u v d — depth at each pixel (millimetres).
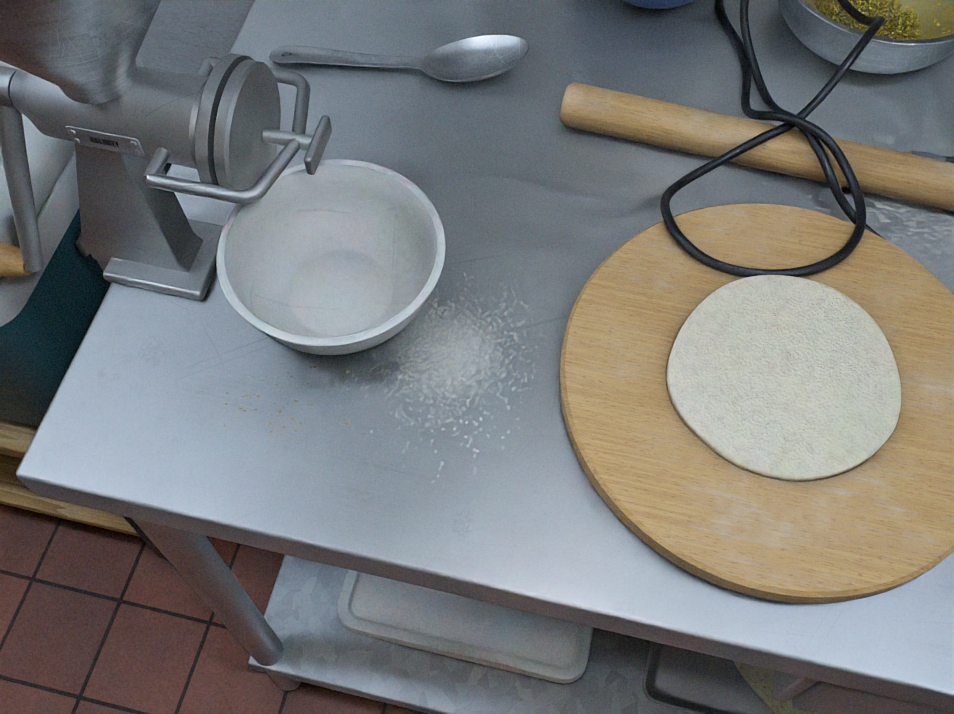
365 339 685
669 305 732
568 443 713
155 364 745
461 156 848
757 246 760
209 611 1550
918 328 723
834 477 664
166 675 1501
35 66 533
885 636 645
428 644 1225
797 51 913
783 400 683
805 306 722
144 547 1602
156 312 768
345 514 685
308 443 712
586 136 860
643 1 901
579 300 735
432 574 666
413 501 690
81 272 1131
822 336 709
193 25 1359
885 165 798
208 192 601
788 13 872
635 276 745
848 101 882
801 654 639
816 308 721
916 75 898
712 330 711
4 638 1528
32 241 726
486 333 759
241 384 736
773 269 740
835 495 657
